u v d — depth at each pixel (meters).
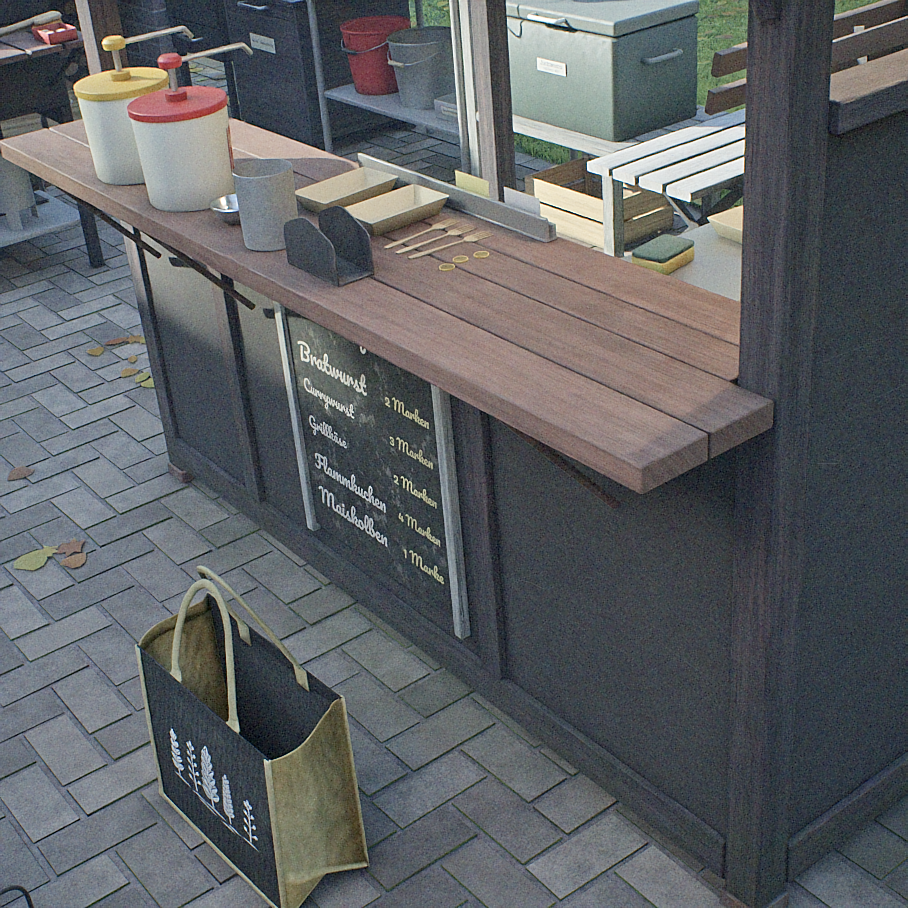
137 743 2.727
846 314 1.797
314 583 3.155
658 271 2.233
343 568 2.984
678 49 4.442
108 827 2.534
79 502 3.556
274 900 2.321
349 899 2.341
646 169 4.062
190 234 2.444
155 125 2.466
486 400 1.848
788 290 1.685
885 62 1.728
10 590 3.233
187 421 3.457
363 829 2.367
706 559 2.002
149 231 2.562
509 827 2.452
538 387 1.829
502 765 2.590
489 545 2.448
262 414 3.075
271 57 5.887
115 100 2.623
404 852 2.420
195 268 2.759
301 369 2.806
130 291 4.770
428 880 2.362
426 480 2.555
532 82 4.675
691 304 2.016
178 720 2.389
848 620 2.078
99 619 3.103
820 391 1.823
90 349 4.364
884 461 1.981
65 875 2.445
